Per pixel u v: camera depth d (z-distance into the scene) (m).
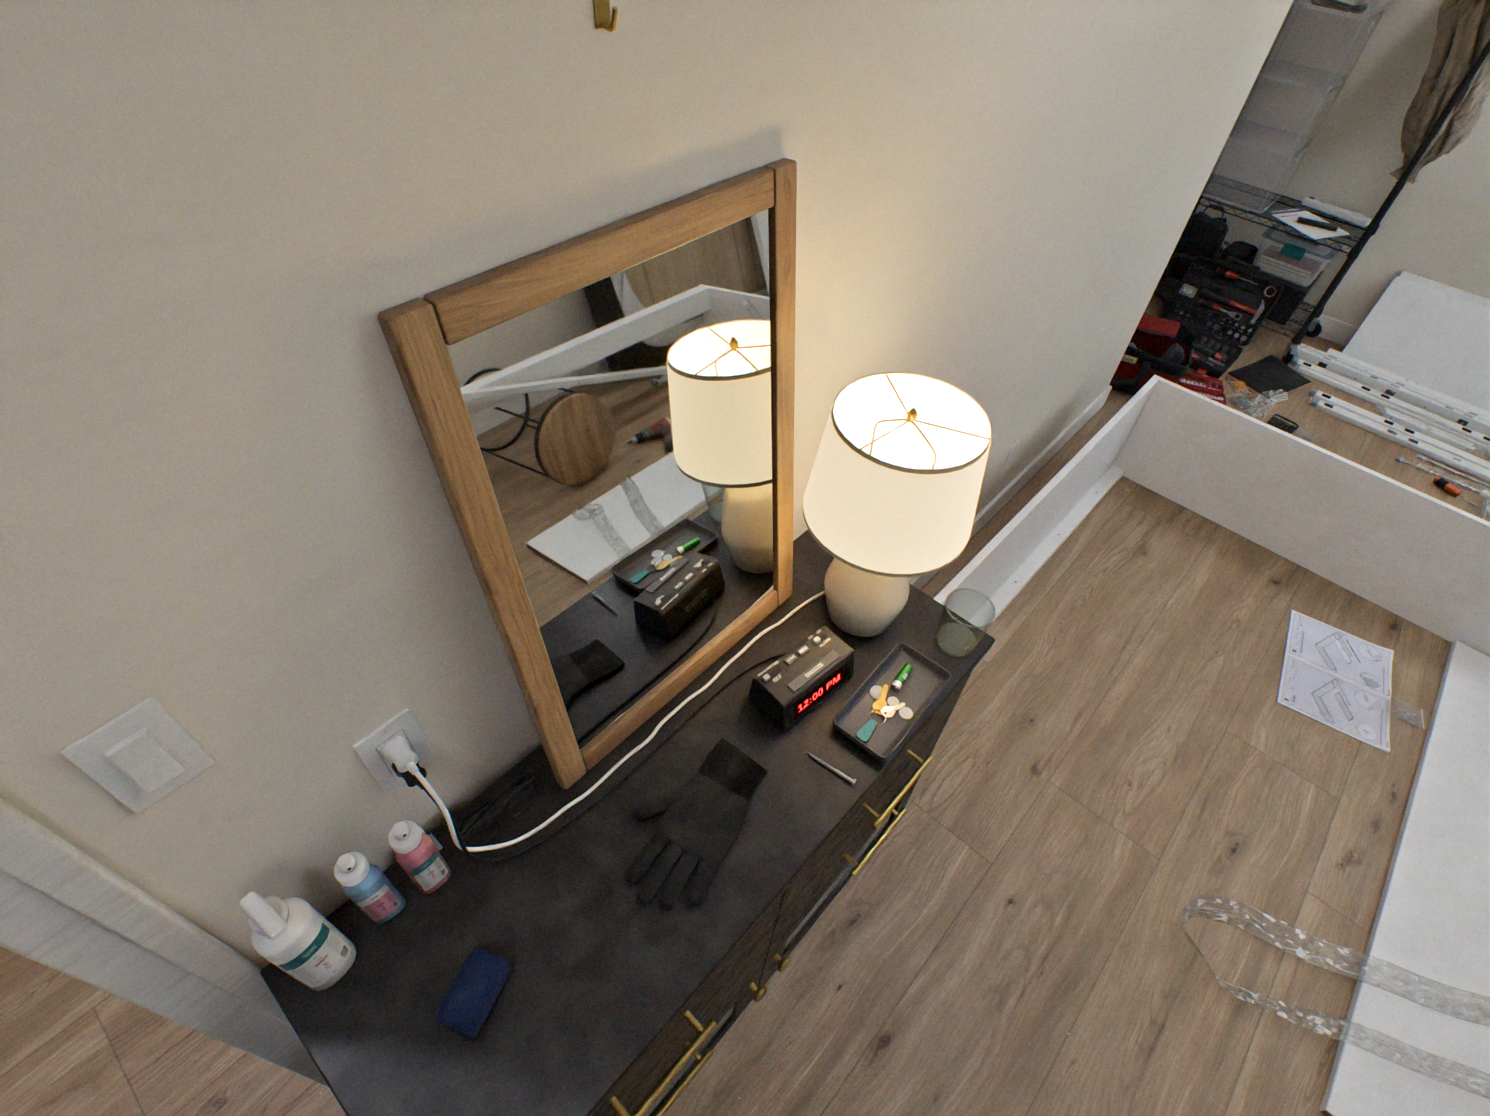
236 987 0.875
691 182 0.766
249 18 0.435
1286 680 2.243
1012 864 1.834
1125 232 2.072
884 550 1.011
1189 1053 1.577
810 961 1.665
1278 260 3.363
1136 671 2.243
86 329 0.455
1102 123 1.520
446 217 0.591
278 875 0.851
